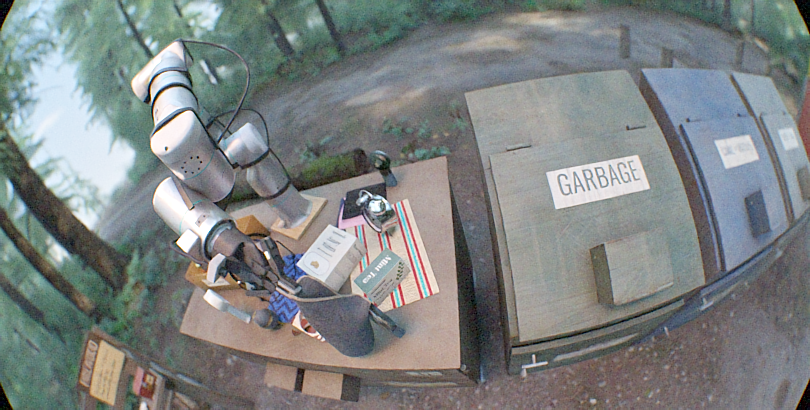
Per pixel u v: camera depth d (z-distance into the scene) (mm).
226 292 916
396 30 7476
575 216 568
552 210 593
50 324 1834
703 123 461
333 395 742
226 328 789
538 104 705
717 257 383
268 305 799
